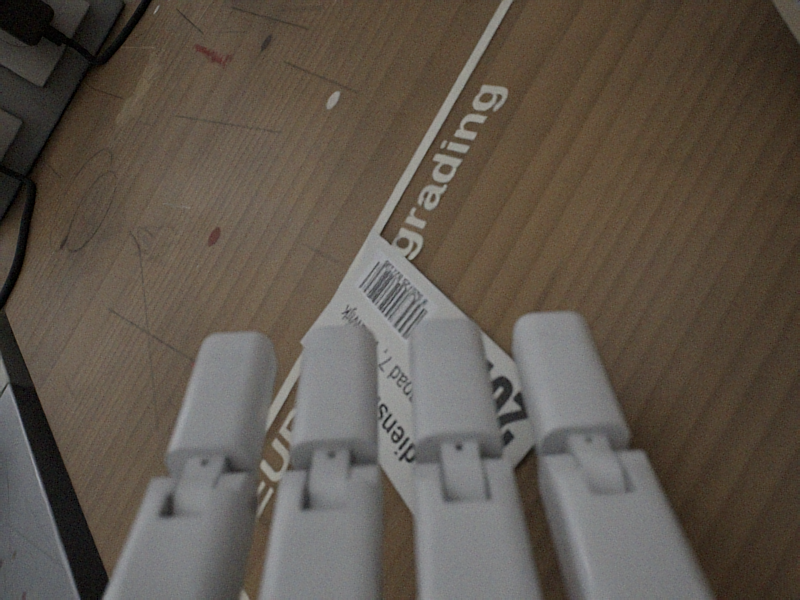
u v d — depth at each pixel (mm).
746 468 116
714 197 139
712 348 128
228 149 313
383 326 191
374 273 203
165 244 319
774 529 110
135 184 380
